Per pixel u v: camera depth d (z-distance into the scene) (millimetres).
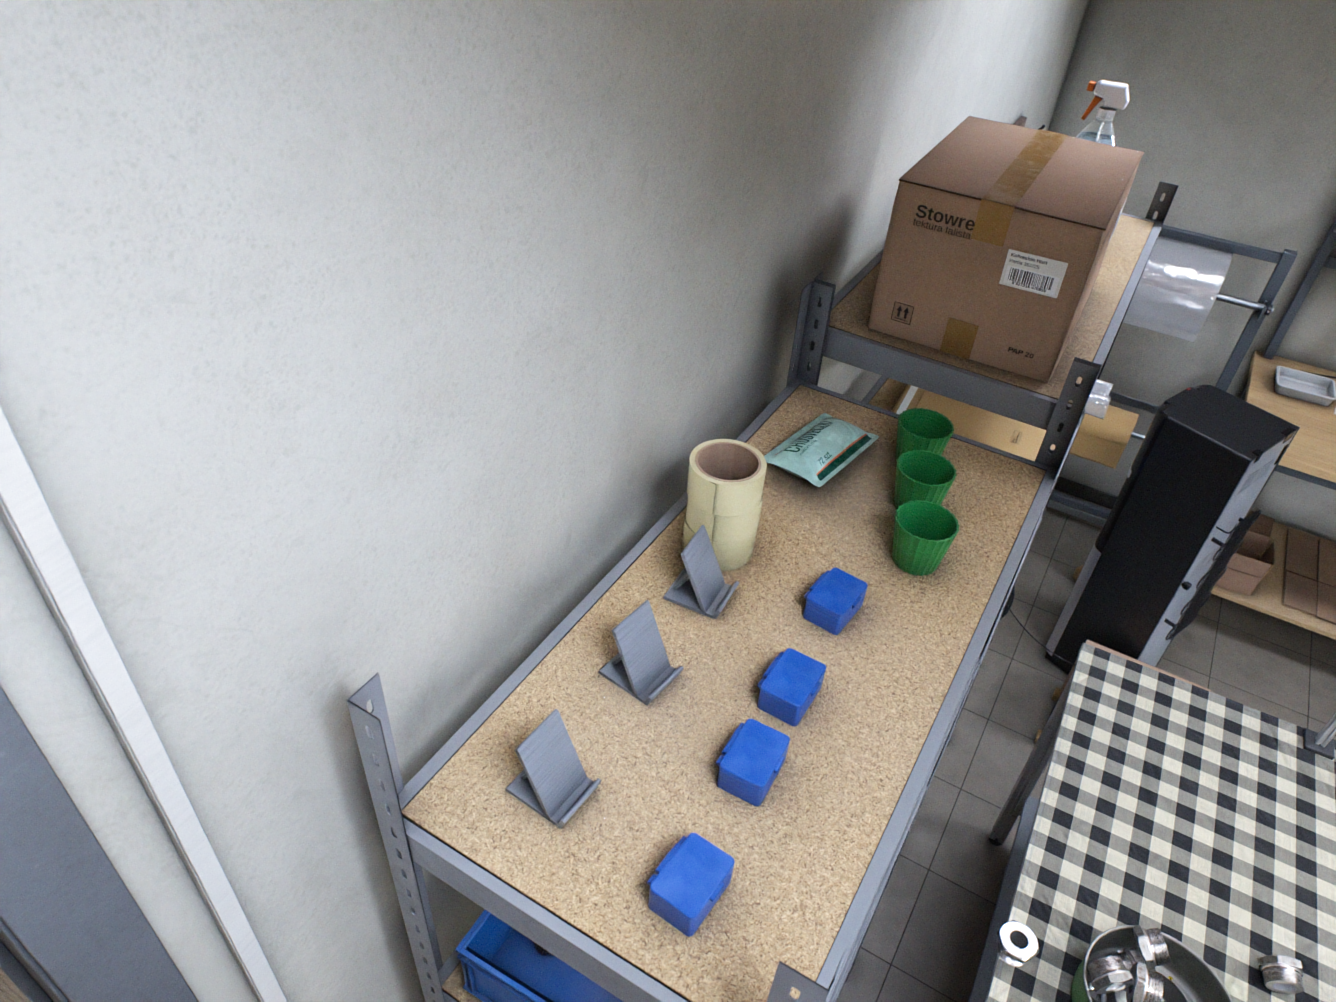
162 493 620
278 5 562
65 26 465
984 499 1346
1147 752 2068
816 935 834
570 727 997
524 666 1058
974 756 3068
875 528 1282
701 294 1266
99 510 583
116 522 597
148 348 572
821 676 1029
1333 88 2976
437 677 1026
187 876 783
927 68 1805
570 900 847
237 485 675
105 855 684
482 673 1116
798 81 1287
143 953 759
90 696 629
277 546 734
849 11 1354
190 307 587
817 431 1374
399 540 873
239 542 697
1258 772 2040
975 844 2816
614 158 953
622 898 852
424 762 1071
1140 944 1609
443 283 792
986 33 2110
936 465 1311
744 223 1305
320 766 894
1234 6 2996
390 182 696
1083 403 1339
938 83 1913
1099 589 3120
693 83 1036
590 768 959
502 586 1080
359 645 878
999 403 1422
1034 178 1397
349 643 863
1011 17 2269
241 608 724
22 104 461
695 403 1392
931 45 1772
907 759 987
